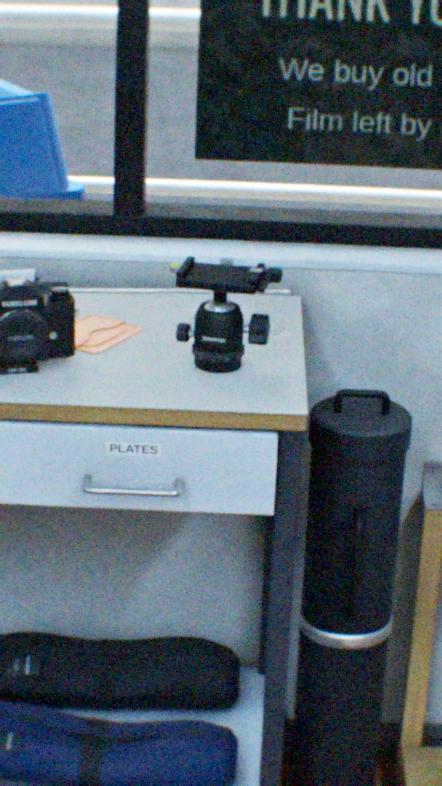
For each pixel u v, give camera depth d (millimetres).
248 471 1797
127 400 1789
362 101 2159
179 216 2190
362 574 2087
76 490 1810
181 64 7664
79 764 2017
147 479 1803
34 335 1829
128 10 2079
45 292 2029
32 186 2582
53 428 1782
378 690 2183
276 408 1783
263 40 2130
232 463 1793
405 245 2193
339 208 5508
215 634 2343
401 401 2199
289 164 6018
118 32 2091
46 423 1787
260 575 2305
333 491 2052
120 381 1838
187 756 2015
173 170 5883
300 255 2144
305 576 2139
